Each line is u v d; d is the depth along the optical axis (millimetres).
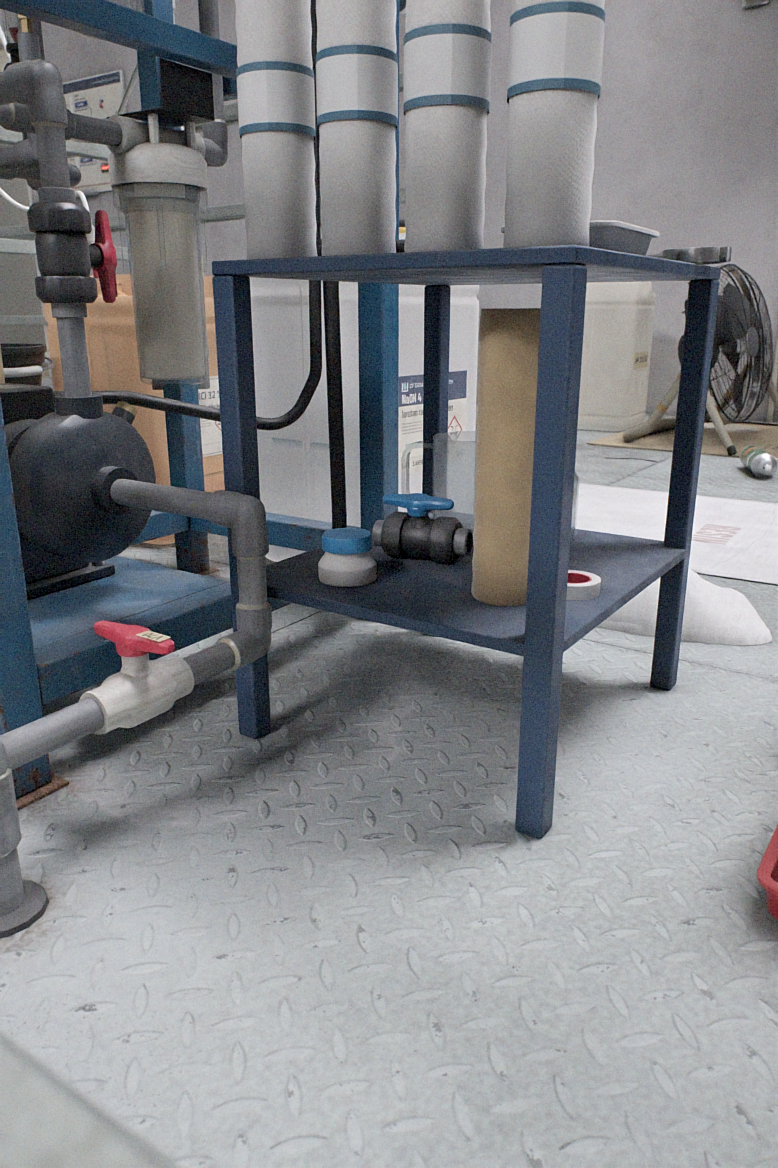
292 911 631
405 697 981
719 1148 452
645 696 983
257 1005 545
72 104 5043
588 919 622
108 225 859
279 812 756
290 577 845
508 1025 530
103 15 889
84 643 814
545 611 658
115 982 564
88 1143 122
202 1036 522
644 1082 490
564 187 599
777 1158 446
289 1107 475
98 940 602
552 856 694
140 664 689
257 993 555
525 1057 507
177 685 716
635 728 907
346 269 681
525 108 592
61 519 848
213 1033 524
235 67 1045
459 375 1431
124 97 1353
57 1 846
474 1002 547
